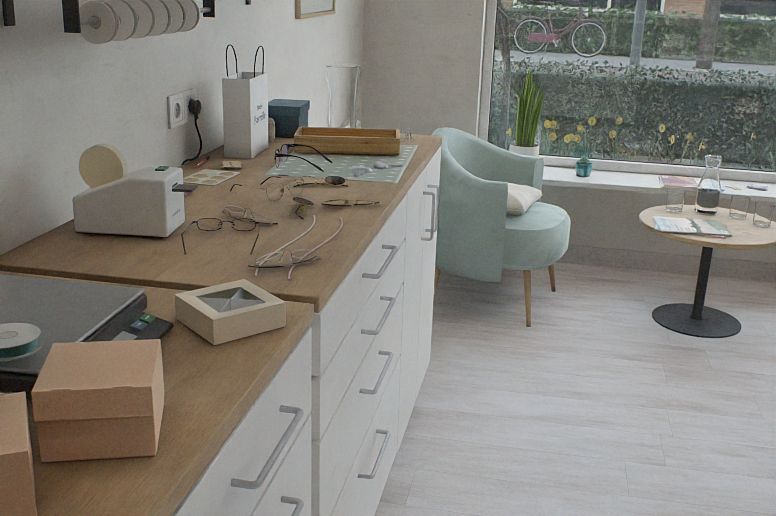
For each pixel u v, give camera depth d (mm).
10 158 1545
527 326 3608
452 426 2795
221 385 1086
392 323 2158
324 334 1453
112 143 1908
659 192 4045
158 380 968
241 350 1187
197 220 1787
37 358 1046
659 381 3156
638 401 3000
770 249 4223
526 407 2934
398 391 2369
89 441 901
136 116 2008
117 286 1289
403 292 2295
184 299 1254
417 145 2625
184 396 1054
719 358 3366
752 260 4258
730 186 4122
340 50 3860
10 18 1490
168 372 1115
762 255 4240
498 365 3245
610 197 4297
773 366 3309
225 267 1513
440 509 2357
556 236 3554
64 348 970
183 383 1087
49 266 1488
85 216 1650
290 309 1336
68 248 1585
